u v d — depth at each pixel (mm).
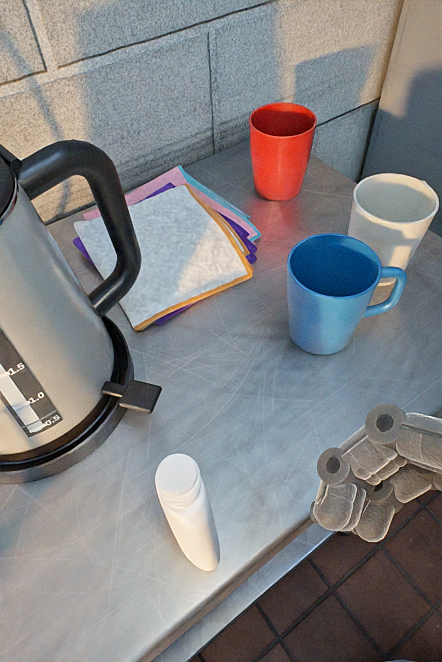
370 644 1014
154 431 406
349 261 431
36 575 339
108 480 380
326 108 772
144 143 608
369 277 414
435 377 431
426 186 458
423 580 1086
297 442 395
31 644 314
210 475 380
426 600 1061
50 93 501
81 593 331
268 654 1008
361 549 1129
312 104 746
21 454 365
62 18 464
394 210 498
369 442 184
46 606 327
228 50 595
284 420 408
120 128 575
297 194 601
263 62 639
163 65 556
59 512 366
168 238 515
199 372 442
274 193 587
